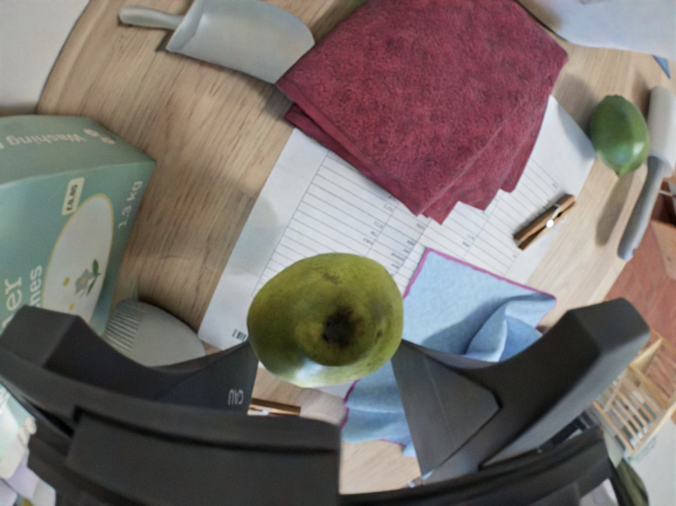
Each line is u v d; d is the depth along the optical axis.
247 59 0.165
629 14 0.062
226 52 0.163
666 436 0.570
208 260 0.212
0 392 0.068
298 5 0.160
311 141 0.189
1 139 0.072
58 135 0.119
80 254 0.143
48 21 0.106
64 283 0.134
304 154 0.192
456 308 0.231
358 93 0.152
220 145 0.188
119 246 0.194
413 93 0.152
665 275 1.365
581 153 0.195
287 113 0.164
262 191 0.198
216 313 0.225
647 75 0.164
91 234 0.147
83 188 0.119
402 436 0.261
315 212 0.204
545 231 0.205
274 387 0.252
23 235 0.084
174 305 0.223
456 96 0.153
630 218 0.192
